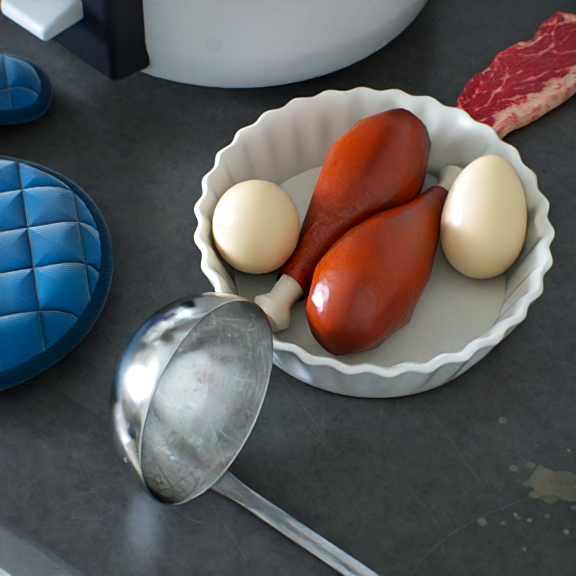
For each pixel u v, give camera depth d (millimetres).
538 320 670
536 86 754
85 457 619
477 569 589
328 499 608
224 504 606
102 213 706
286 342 612
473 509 607
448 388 645
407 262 630
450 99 761
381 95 708
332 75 770
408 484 613
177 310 562
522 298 630
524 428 632
